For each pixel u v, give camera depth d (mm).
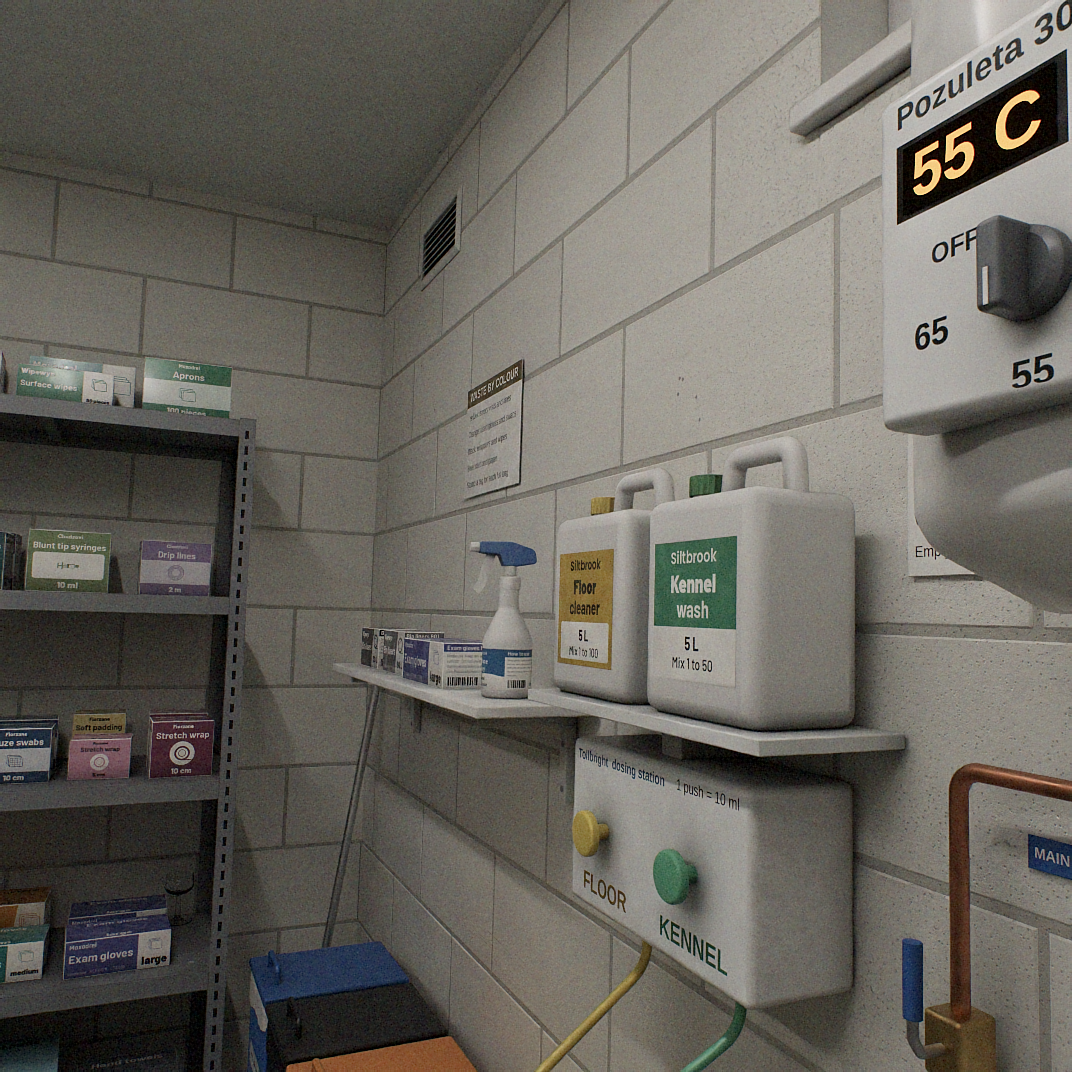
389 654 1909
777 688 803
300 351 2622
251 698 2505
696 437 1168
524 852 1576
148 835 2374
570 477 1499
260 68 1941
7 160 2334
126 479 2405
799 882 837
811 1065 915
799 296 1000
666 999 1154
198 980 2016
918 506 439
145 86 2021
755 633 802
